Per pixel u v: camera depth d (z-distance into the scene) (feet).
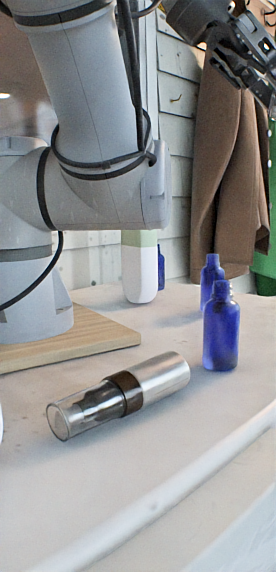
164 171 1.219
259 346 1.388
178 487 0.706
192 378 1.150
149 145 1.146
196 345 1.420
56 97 0.962
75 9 0.738
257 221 3.073
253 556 1.040
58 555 0.540
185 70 3.190
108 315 1.834
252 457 0.829
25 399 1.036
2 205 1.294
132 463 0.765
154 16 2.885
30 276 1.360
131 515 0.631
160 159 1.191
